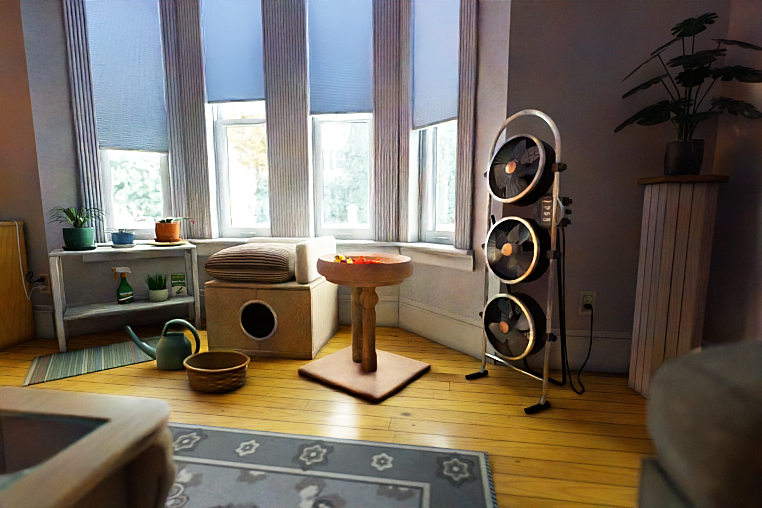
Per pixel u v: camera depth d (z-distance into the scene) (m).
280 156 2.475
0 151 2.190
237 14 2.433
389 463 1.154
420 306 2.315
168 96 2.486
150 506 0.599
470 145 1.905
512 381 1.716
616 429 1.344
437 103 2.105
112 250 2.146
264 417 1.422
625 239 1.740
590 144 1.713
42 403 0.636
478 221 1.926
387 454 1.196
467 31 1.868
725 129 1.584
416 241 2.394
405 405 1.508
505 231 1.547
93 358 1.965
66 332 2.246
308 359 1.959
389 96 2.325
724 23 1.580
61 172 2.226
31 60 2.105
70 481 0.455
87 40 2.218
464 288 2.035
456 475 1.102
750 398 0.307
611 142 1.699
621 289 1.769
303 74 2.386
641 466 0.425
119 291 2.316
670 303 1.483
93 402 0.639
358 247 2.469
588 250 1.770
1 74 2.127
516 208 1.796
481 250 1.925
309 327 1.935
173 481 0.640
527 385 1.677
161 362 1.829
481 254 1.926
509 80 1.732
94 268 2.363
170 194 2.621
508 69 1.727
